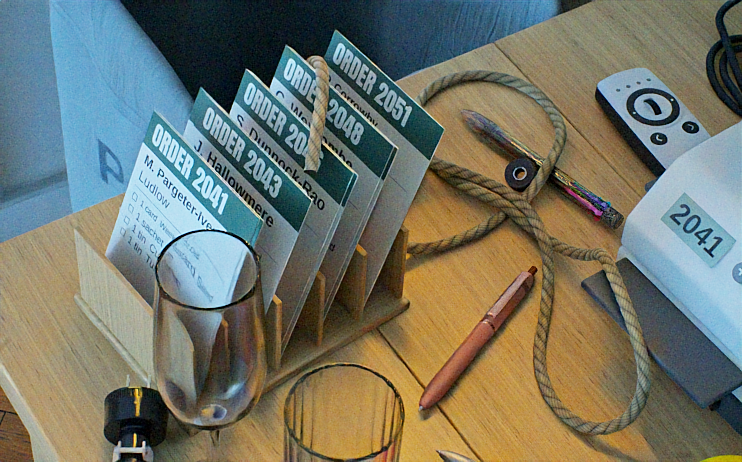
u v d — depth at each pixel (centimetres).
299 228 102.2
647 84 126.7
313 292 108.2
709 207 106.6
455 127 125.9
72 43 161.5
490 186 120.3
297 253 107.3
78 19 151.9
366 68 109.2
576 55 131.3
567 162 124.2
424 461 107.4
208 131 106.6
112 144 165.9
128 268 109.6
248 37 189.6
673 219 107.7
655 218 108.6
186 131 108.2
